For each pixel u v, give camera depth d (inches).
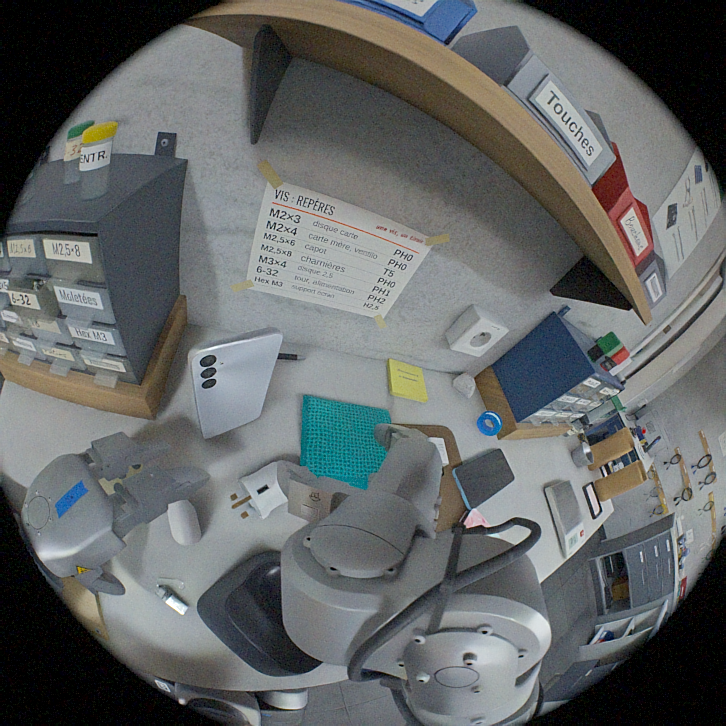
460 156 8.81
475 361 21.96
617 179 4.98
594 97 5.30
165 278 9.16
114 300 5.35
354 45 2.70
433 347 19.42
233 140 7.03
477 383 23.43
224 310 13.58
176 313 11.14
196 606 6.10
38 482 2.69
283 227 10.44
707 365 45.58
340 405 14.79
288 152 7.96
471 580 2.13
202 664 4.37
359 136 7.89
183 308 11.99
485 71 3.45
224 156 7.43
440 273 13.94
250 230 10.28
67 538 2.36
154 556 6.53
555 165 4.36
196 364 6.46
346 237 11.40
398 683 2.21
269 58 3.31
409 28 2.10
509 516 15.86
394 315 16.14
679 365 41.75
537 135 3.81
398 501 4.42
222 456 10.54
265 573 7.71
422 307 15.91
